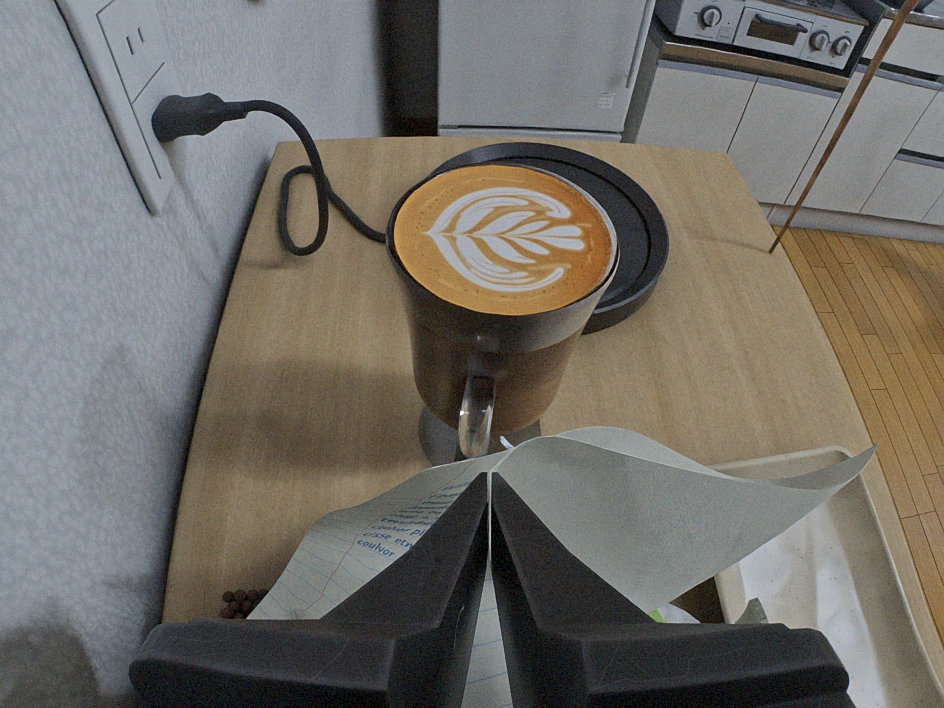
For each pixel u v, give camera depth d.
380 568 0.214
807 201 1.654
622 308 0.324
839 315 1.554
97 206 0.203
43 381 0.169
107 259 0.214
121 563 0.213
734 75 1.274
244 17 0.359
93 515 0.196
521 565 0.082
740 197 0.429
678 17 1.157
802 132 1.419
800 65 1.237
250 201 0.412
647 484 0.126
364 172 0.416
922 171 1.512
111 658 0.191
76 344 0.192
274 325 0.326
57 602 0.163
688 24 1.168
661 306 0.351
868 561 0.243
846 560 0.249
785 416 0.307
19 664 0.139
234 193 0.376
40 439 0.165
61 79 0.166
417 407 0.299
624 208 0.382
